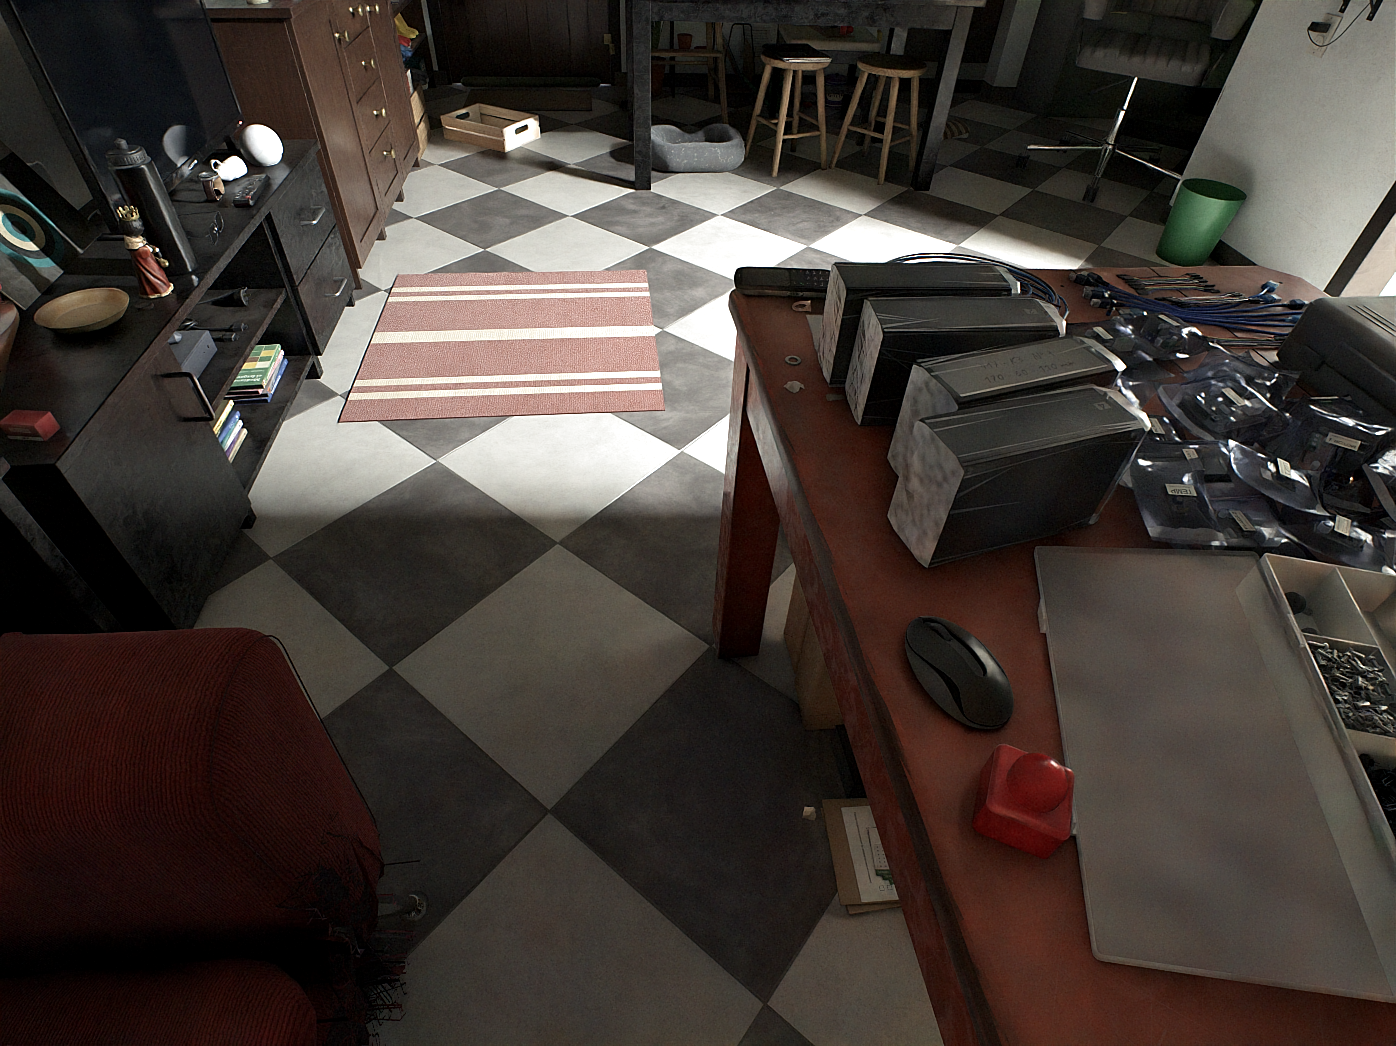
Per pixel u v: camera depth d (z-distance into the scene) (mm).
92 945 691
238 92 1987
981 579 595
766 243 2810
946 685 497
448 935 1049
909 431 651
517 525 1656
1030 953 396
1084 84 4140
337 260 2161
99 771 528
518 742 1273
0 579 1158
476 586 1523
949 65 2941
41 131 1534
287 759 640
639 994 1006
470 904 1080
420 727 1286
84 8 1333
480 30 4092
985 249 2859
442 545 1603
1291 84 2511
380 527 1634
